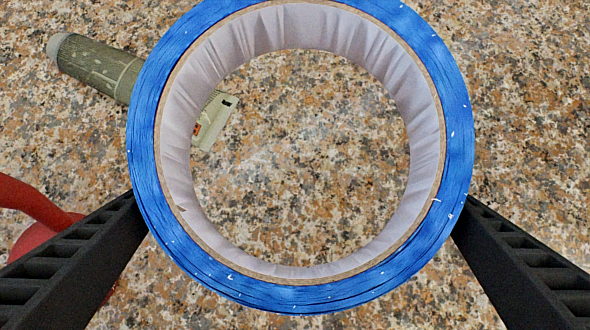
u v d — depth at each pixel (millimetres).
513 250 104
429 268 363
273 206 385
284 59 433
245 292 121
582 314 87
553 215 374
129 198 136
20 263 95
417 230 123
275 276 122
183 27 130
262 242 375
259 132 408
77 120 418
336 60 431
